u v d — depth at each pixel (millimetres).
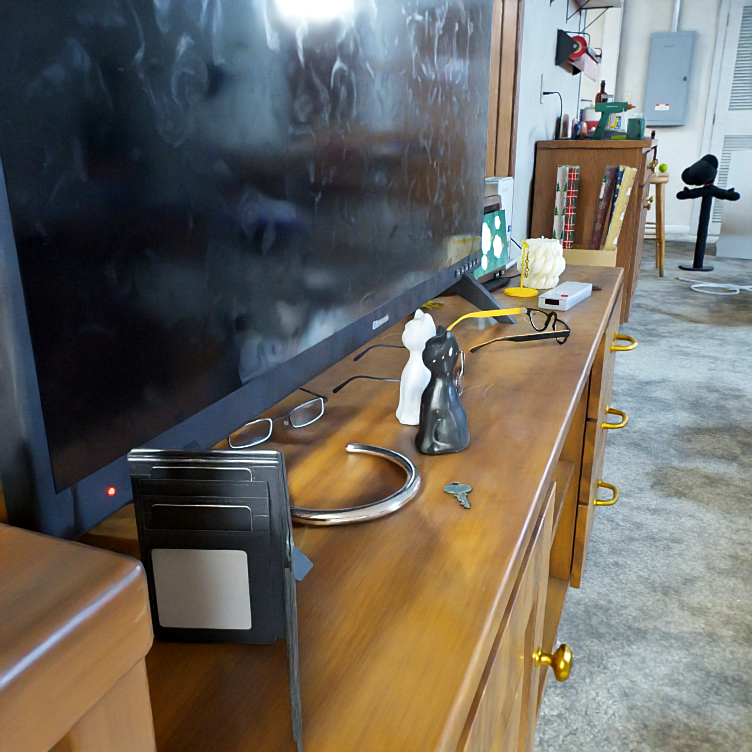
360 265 720
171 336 448
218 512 379
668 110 6314
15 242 332
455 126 975
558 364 899
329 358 677
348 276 695
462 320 1118
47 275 351
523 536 516
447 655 395
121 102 384
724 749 1063
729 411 2367
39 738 112
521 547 507
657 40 6190
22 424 351
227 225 491
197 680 378
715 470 1948
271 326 564
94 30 361
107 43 370
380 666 387
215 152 468
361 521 526
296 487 586
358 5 645
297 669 309
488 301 1098
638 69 6396
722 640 1292
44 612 116
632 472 1939
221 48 461
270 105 525
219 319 495
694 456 2033
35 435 356
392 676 380
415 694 367
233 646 403
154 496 379
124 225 397
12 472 364
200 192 458
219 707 360
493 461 631
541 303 1189
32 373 350
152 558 389
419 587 455
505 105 2564
